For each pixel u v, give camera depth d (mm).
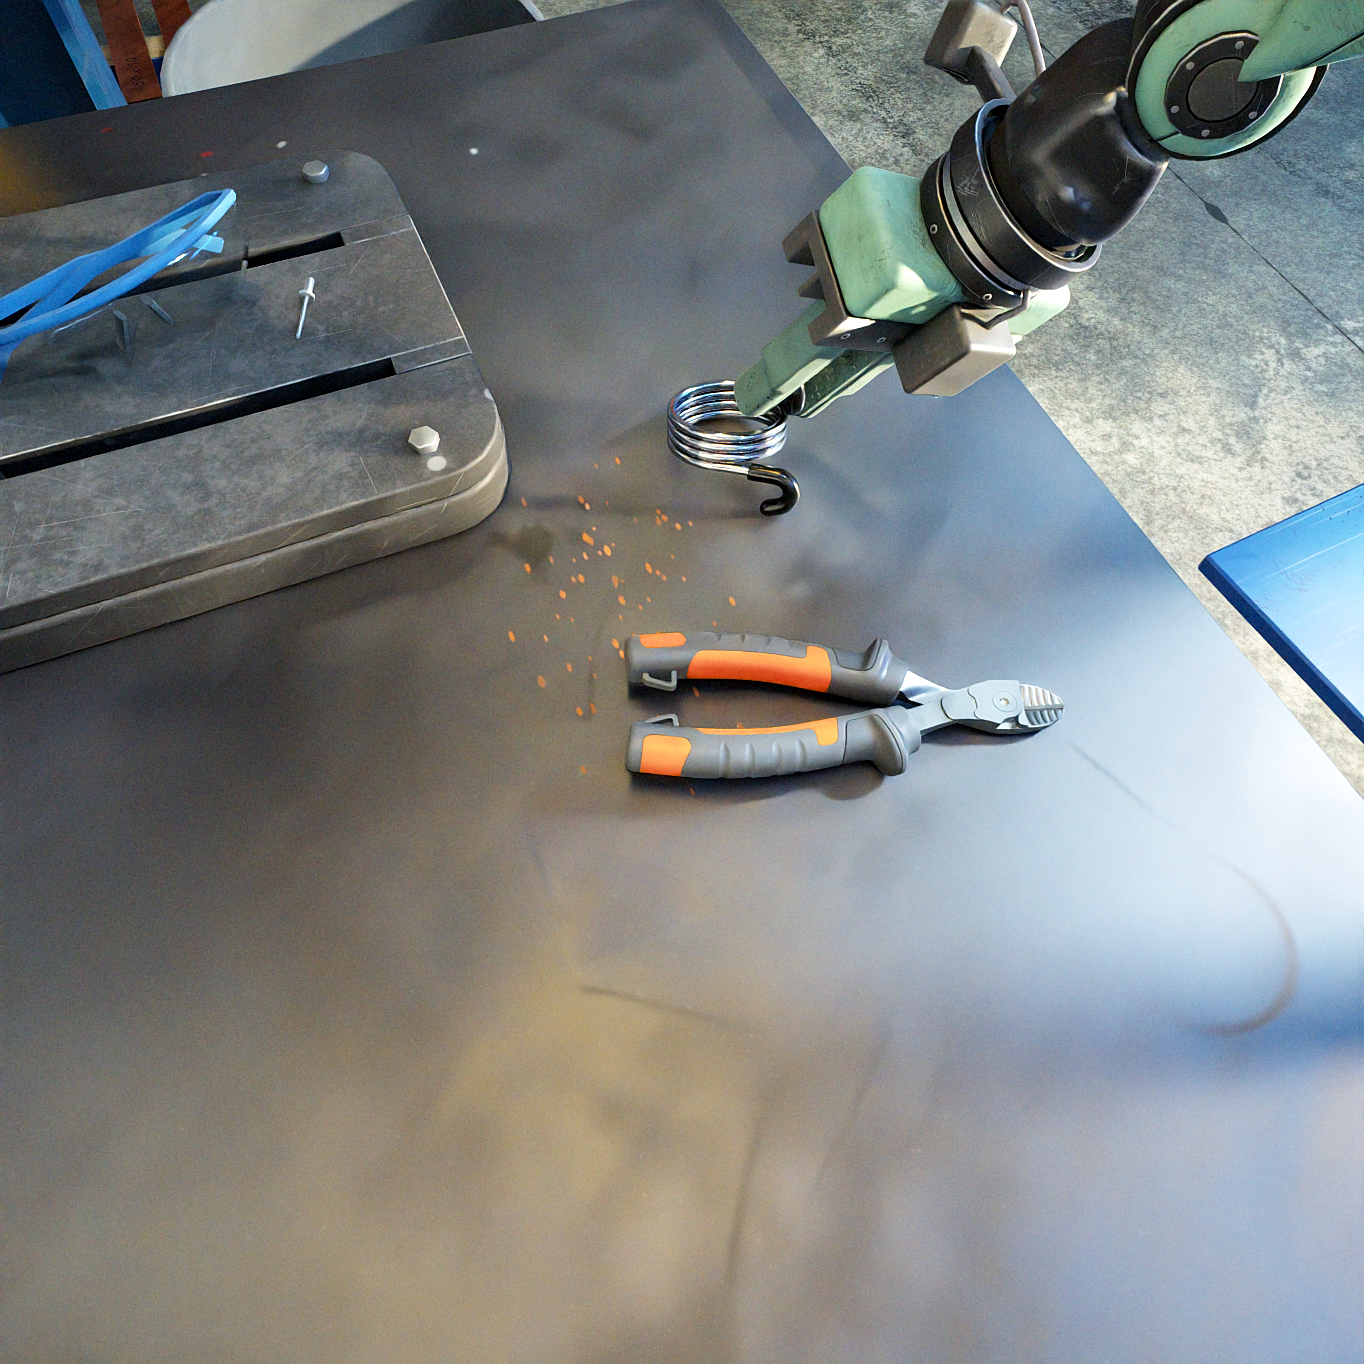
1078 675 464
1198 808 433
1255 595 511
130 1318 339
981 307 405
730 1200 357
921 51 2308
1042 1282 347
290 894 409
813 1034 385
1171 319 1890
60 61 1024
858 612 480
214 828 423
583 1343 337
